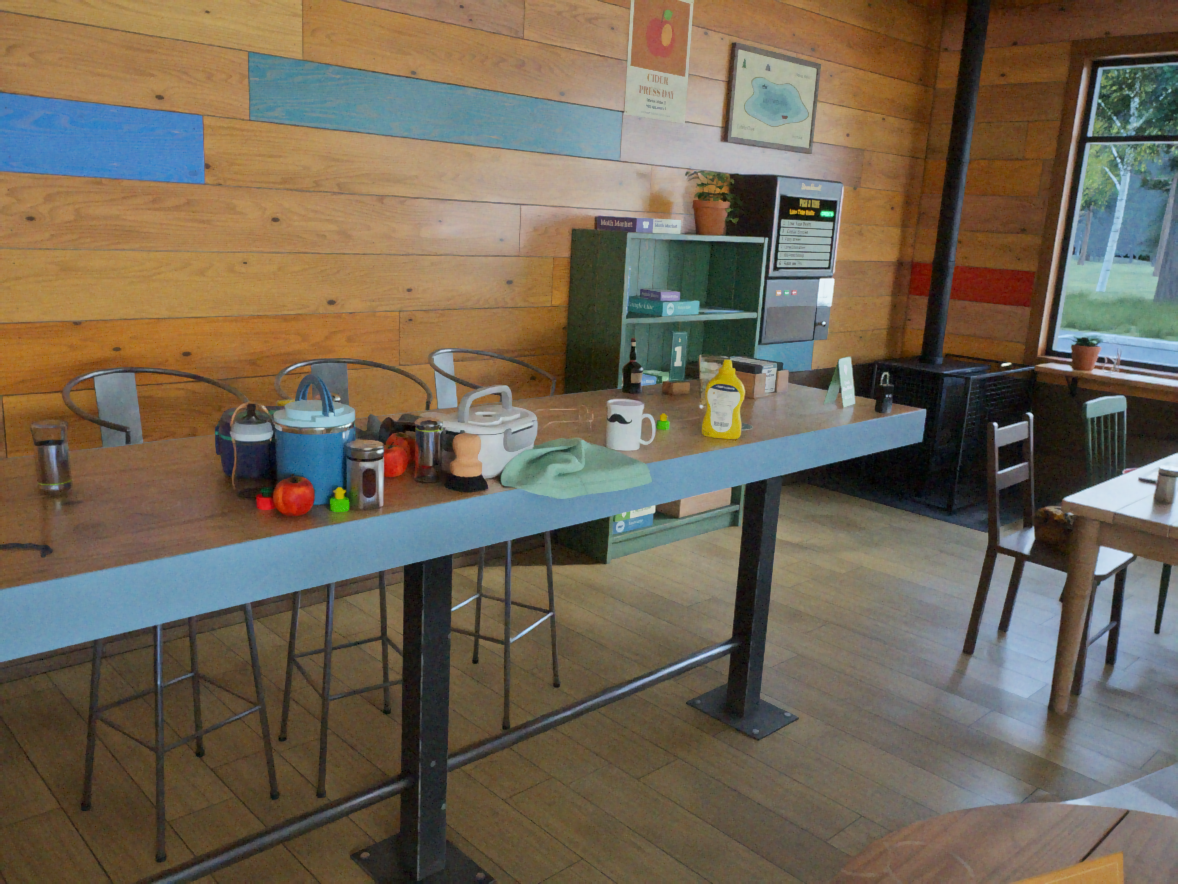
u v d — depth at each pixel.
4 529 1.499
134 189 3.116
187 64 3.150
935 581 4.527
